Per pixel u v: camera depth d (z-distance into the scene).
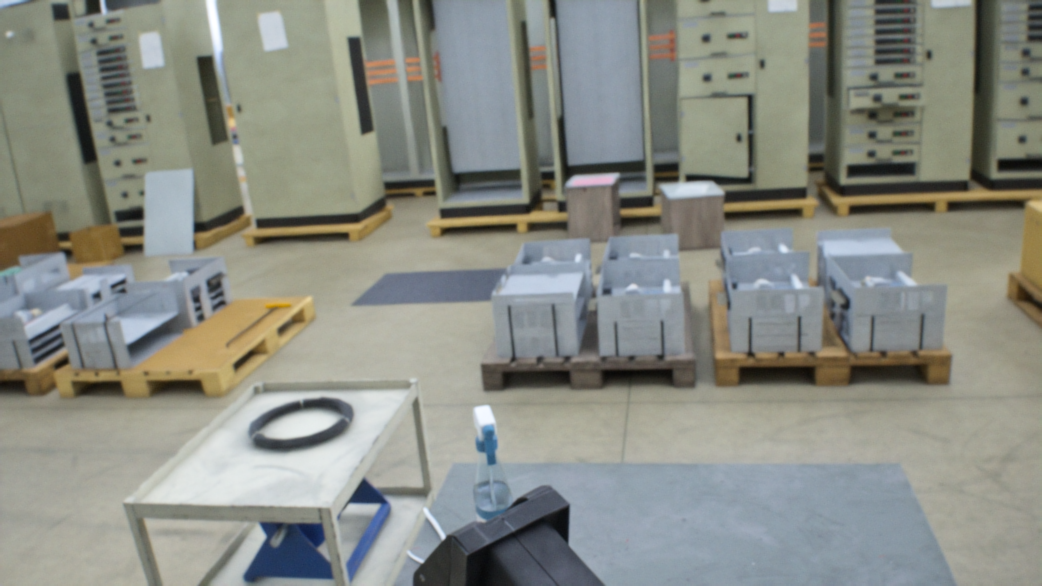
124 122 7.467
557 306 3.853
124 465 3.581
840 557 1.204
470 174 7.932
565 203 7.087
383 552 1.998
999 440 3.103
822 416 3.436
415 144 8.997
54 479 3.501
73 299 4.859
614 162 7.672
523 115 7.017
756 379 3.837
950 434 3.189
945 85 6.260
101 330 4.265
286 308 5.070
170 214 7.536
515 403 3.823
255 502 1.655
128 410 4.161
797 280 4.013
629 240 4.795
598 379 3.870
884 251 4.298
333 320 5.246
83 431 3.960
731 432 3.376
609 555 1.261
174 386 4.418
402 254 6.724
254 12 6.937
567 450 3.354
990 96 6.335
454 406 3.853
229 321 4.925
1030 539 2.507
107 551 2.936
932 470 2.961
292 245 7.406
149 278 6.746
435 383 4.132
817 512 1.318
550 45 6.667
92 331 4.279
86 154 7.779
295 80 7.083
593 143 7.209
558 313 3.865
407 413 3.828
